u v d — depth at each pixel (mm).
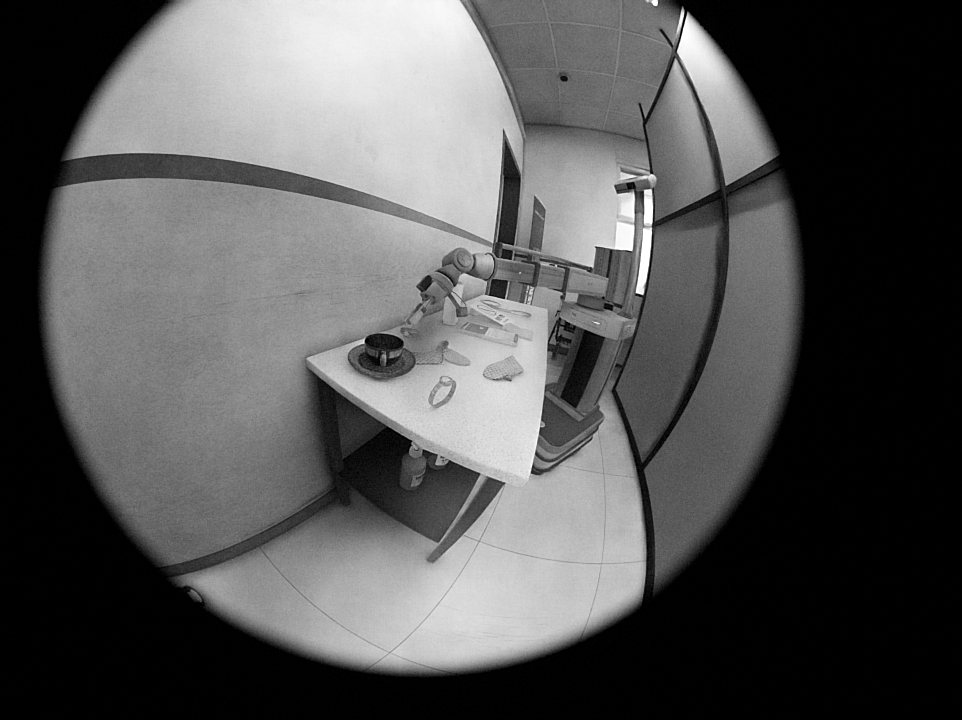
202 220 222
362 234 542
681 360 615
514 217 2422
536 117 2051
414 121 588
